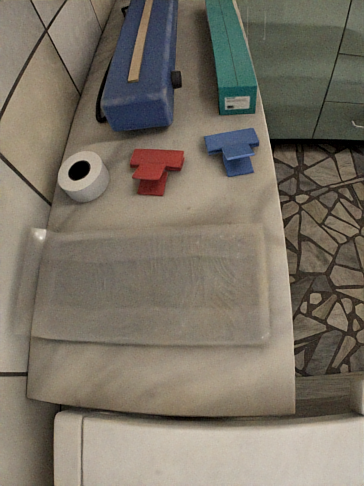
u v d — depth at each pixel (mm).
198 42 418
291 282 1132
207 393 246
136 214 318
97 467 215
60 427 231
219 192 313
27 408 265
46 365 273
